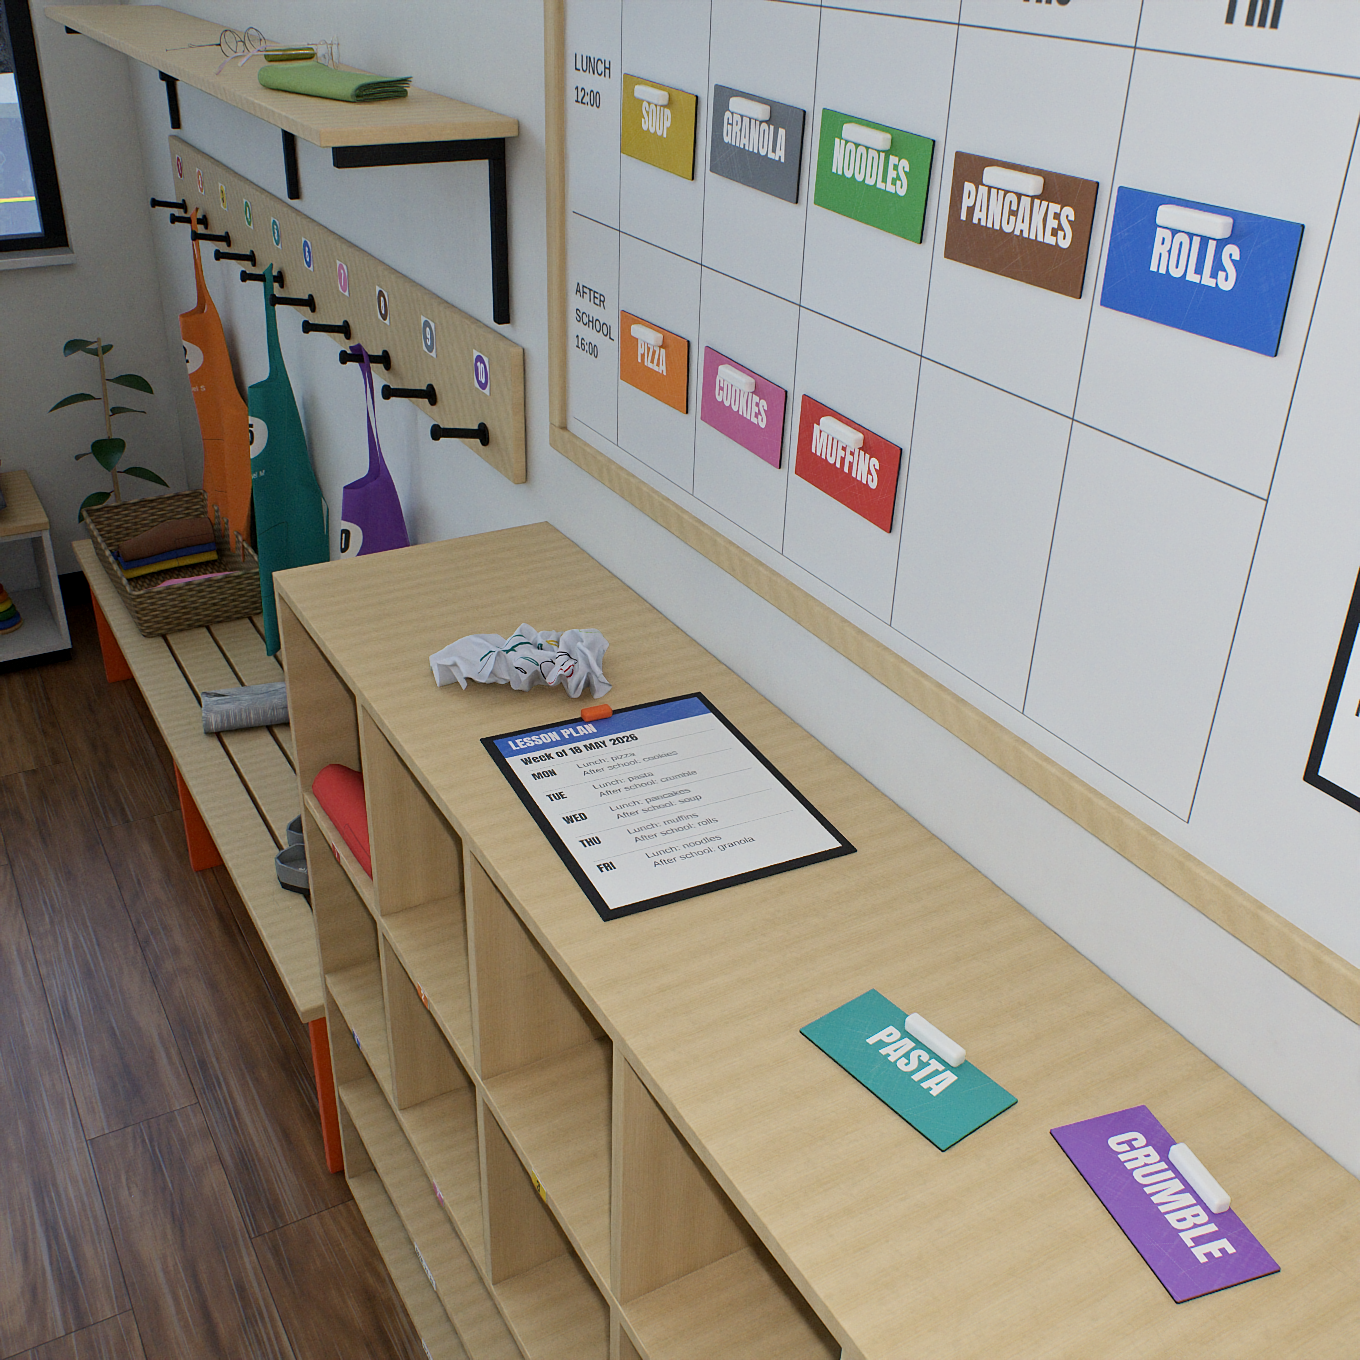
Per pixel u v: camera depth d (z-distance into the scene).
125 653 2.997
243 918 2.830
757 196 1.241
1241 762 0.909
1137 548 0.947
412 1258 2.022
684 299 1.388
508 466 1.857
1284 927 0.898
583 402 1.637
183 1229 2.171
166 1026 2.557
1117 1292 0.832
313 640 1.718
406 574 1.675
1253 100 0.795
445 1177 1.647
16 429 3.743
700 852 1.200
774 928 1.119
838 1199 0.887
